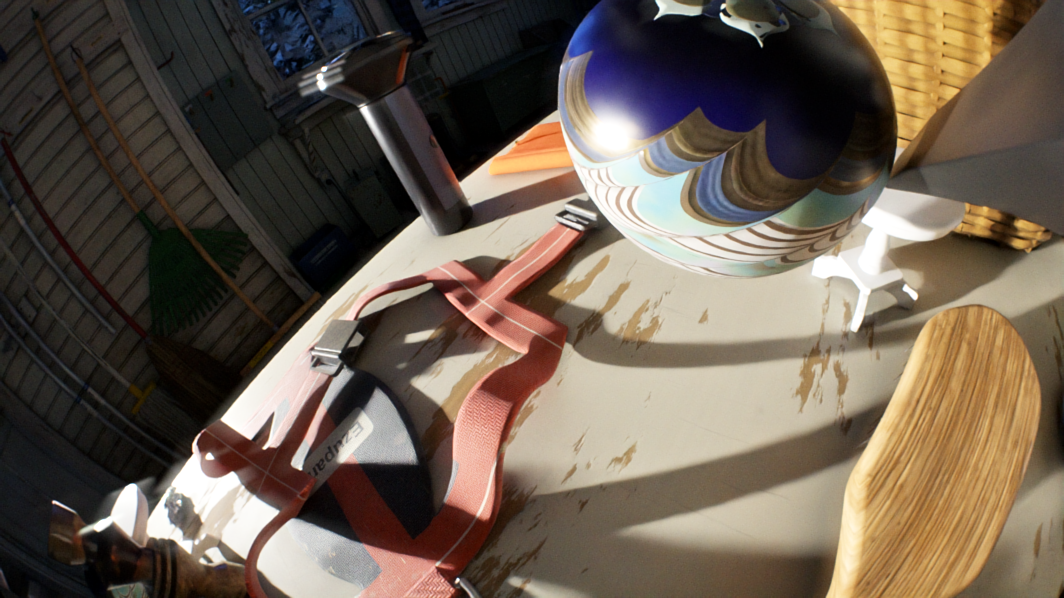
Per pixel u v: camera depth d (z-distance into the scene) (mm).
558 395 158
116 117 612
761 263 58
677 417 132
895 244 139
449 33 2152
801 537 82
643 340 163
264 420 205
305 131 1446
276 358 259
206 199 975
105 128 590
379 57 190
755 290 158
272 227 1707
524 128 2428
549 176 308
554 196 281
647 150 51
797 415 112
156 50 903
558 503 123
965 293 100
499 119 2260
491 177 349
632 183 57
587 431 141
